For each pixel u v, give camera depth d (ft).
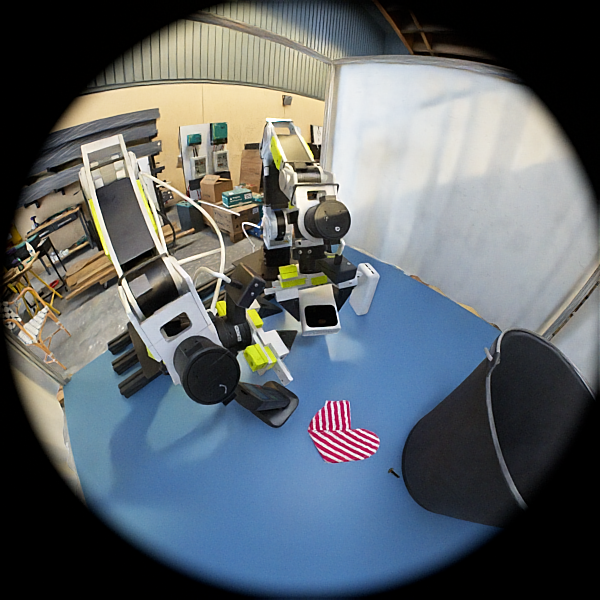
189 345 0.538
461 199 1.658
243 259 2.349
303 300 1.457
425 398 1.335
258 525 0.680
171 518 0.596
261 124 15.152
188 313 0.648
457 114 1.180
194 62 7.444
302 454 1.052
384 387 1.424
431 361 1.591
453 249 2.027
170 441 0.975
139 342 1.384
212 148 9.779
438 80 1.071
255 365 0.850
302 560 0.532
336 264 1.077
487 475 0.355
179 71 7.280
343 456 1.029
